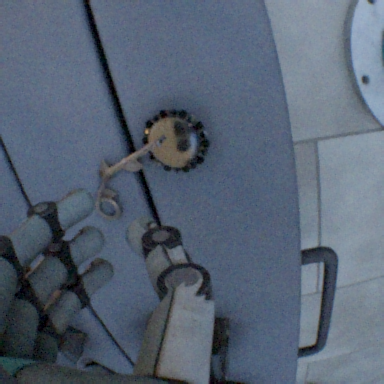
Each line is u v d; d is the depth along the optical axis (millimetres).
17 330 79
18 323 81
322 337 303
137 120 194
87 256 128
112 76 182
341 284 976
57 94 189
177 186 214
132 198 223
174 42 167
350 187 788
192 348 70
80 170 216
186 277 94
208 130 192
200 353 70
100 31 166
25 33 168
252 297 262
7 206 243
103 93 187
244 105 181
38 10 159
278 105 178
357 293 995
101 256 256
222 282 255
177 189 215
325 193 808
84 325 319
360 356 1244
